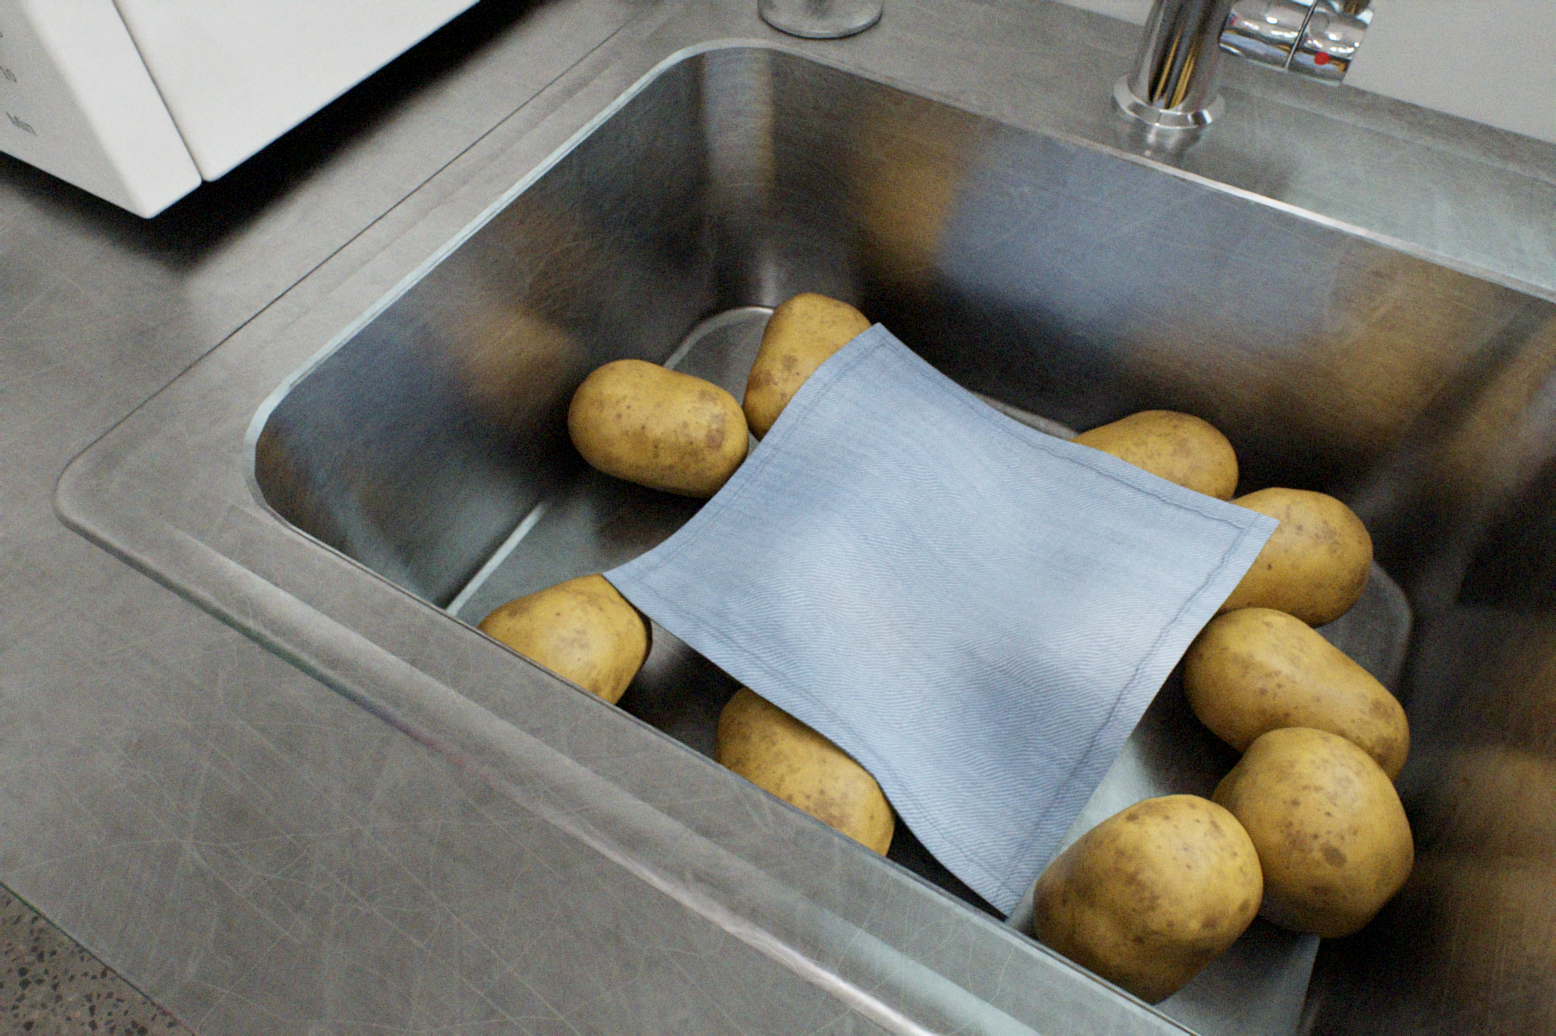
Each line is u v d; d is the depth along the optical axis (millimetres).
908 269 598
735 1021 271
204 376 396
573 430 545
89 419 388
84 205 461
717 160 592
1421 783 446
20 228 451
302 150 487
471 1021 270
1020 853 448
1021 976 276
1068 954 394
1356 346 495
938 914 285
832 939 279
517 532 567
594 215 526
